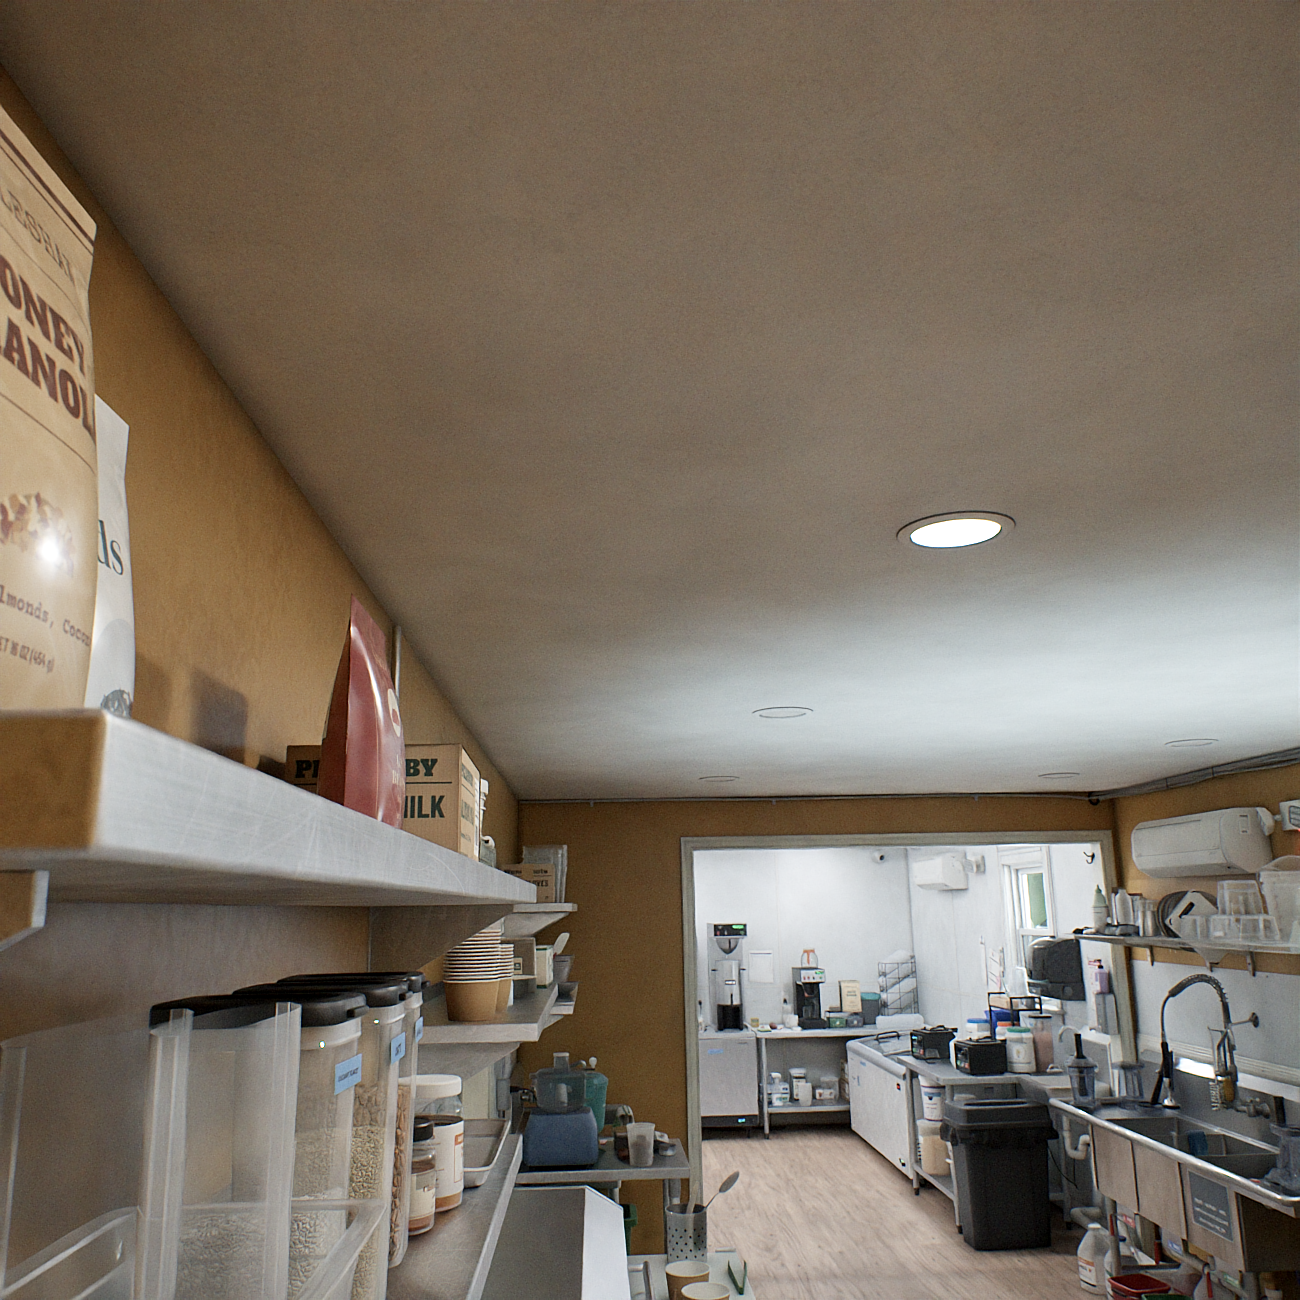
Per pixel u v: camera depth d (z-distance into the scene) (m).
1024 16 0.757
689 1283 2.722
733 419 1.375
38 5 0.732
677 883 5.987
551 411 1.343
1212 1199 4.271
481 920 2.047
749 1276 5.757
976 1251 6.094
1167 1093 5.243
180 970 1.103
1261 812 4.589
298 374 1.238
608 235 0.994
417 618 2.275
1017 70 0.806
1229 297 1.118
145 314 1.030
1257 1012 4.852
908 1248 6.171
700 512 1.696
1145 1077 5.717
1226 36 0.778
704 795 5.993
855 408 1.351
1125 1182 4.973
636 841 6.025
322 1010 0.791
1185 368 1.266
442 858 0.814
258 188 0.920
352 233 0.984
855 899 10.162
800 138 0.873
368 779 1.034
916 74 0.808
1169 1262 5.616
